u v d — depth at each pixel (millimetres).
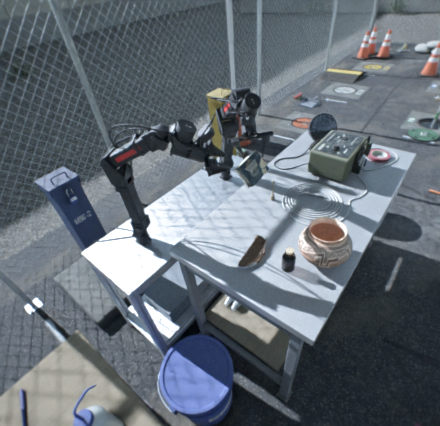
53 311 1862
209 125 838
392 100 3943
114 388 786
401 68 4939
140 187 2859
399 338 1548
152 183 2894
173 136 838
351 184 1381
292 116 3815
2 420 749
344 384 1405
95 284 1913
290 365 1085
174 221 1376
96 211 2628
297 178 1456
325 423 1294
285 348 1398
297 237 1152
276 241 1146
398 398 1342
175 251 1152
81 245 1729
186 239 1198
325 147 1392
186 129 832
